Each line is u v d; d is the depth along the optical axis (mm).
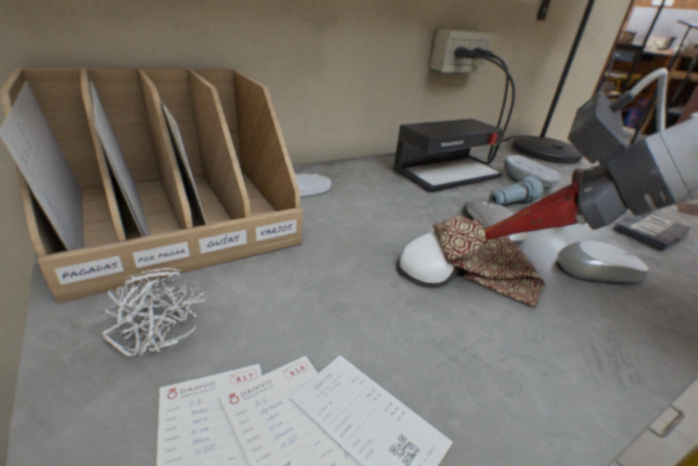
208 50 534
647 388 325
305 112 659
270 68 590
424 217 563
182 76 514
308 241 479
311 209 554
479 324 375
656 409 308
